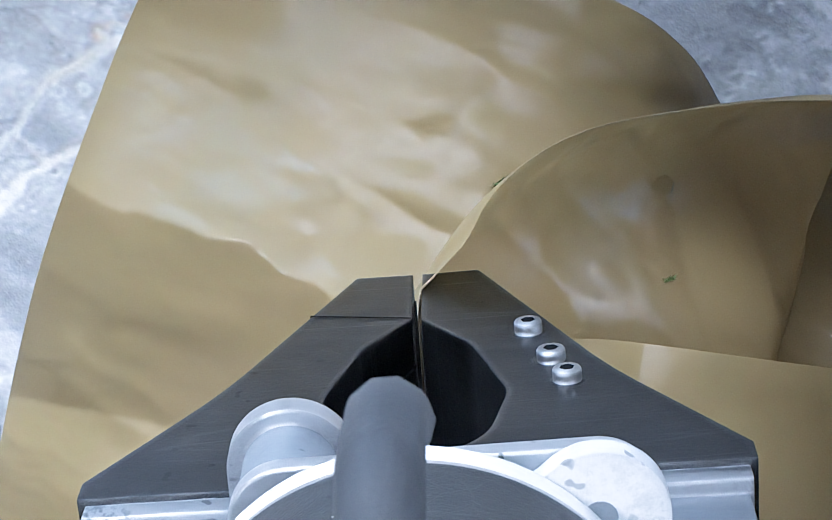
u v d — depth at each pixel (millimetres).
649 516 256
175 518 283
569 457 255
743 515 270
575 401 300
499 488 246
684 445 283
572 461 254
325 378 317
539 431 292
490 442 291
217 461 294
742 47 420
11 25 431
